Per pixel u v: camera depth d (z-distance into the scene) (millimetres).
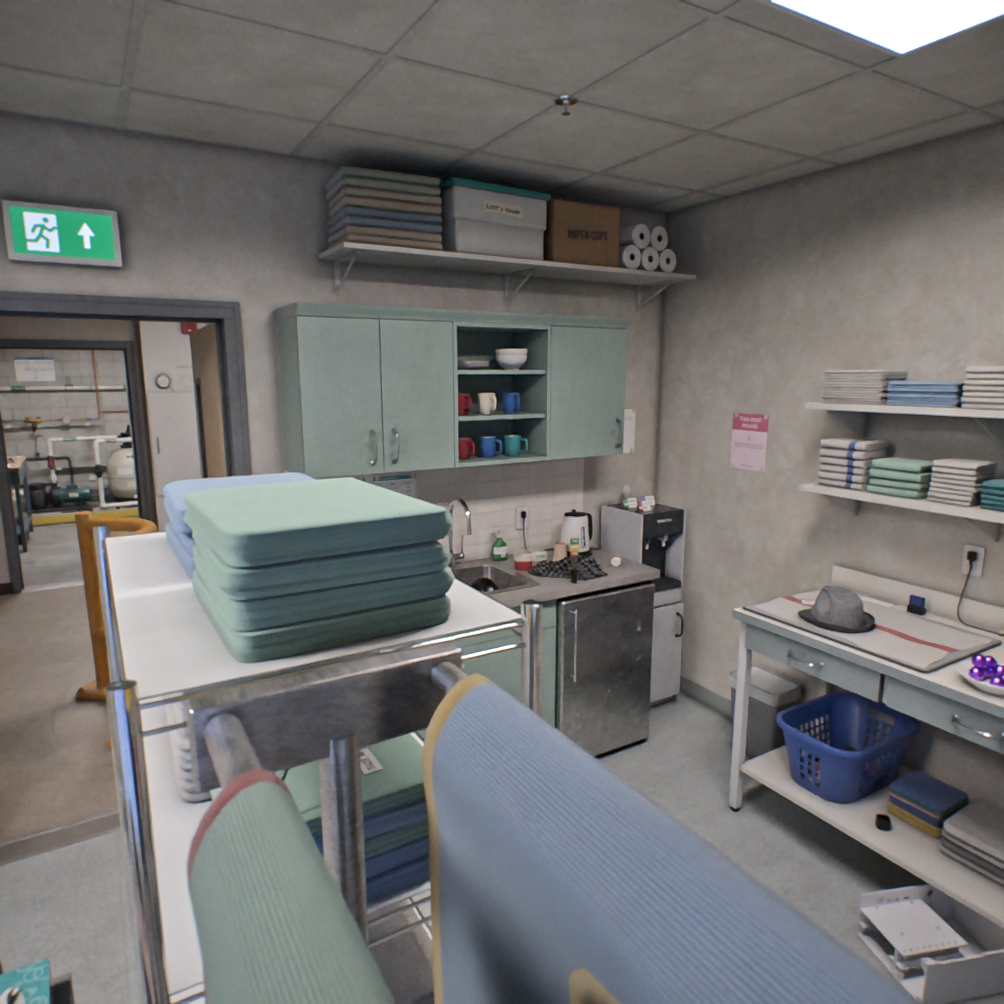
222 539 678
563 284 3533
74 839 2789
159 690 632
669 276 3441
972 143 2500
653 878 327
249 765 417
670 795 3071
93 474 9424
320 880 315
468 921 474
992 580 2580
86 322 5876
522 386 3364
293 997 260
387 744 886
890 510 2886
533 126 2449
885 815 2515
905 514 2835
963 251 2559
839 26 1684
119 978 2148
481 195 2882
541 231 3082
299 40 1813
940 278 2635
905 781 2597
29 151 2356
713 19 1703
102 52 1878
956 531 2672
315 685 514
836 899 2463
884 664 2277
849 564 3068
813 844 2750
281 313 2747
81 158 2432
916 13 1624
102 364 9276
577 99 2205
